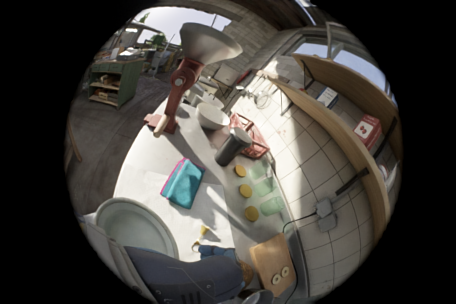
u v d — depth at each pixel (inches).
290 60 26.68
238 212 13.93
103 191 16.34
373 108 4.28
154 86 80.96
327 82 13.89
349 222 7.06
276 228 15.31
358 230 4.43
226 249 3.35
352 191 8.93
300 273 7.66
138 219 4.79
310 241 11.60
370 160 3.97
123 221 3.73
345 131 7.17
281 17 22.09
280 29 32.85
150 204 7.92
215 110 25.73
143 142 11.51
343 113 12.55
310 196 15.78
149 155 11.20
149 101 63.35
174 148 14.59
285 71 28.47
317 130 17.62
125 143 34.98
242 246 10.27
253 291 4.02
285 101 26.46
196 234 8.78
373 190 3.55
